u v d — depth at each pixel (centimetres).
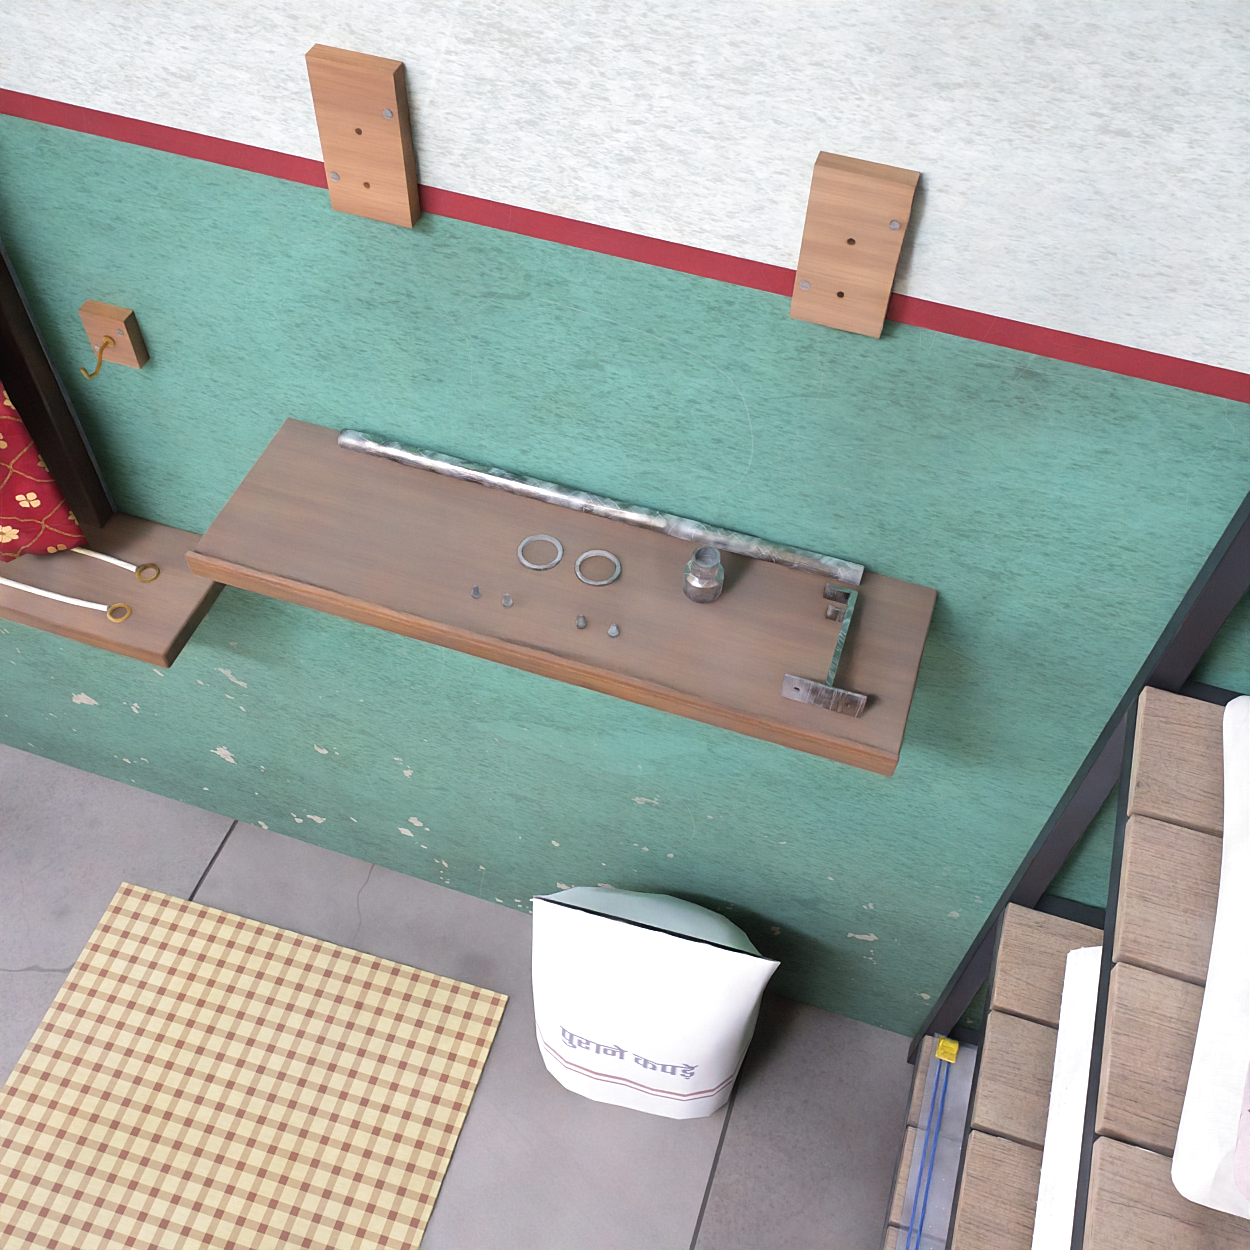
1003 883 152.4
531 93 90.7
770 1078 190.8
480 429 119.7
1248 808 95.9
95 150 107.9
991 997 140.6
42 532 138.1
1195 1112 83.0
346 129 95.9
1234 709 103.1
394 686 162.1
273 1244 174.2
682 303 100.8
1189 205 81.9
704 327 101.9
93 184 111.1
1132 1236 84.0
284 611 156.5
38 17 99.2
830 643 112.4
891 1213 167.1
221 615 162.1
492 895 204.0
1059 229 86.0
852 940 176.3
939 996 181.2
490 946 201.7
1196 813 103.4
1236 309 86.4
